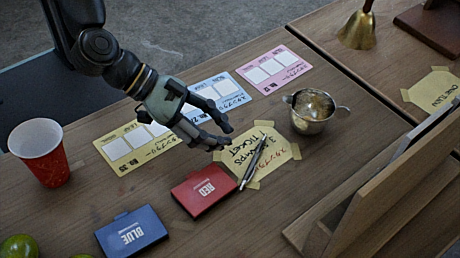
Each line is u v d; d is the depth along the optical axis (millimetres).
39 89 1449
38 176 677
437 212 720
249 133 808
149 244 640
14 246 585
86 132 791
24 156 672
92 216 683
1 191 703
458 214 719
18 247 586
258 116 838
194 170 730
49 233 661
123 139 783
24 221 671
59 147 652
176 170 747
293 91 887
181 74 903
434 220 710
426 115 862
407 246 677
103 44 615
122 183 725
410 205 712
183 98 682
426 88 912
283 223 692
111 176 733
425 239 687
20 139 661
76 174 731
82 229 668
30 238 609
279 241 672
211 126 815
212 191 704
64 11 622
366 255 652
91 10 619
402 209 706
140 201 705
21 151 664
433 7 1075
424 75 939
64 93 1443
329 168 767
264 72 918
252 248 662
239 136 802
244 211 703
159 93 656
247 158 771
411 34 1028
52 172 672
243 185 725
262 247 664
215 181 716
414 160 531
